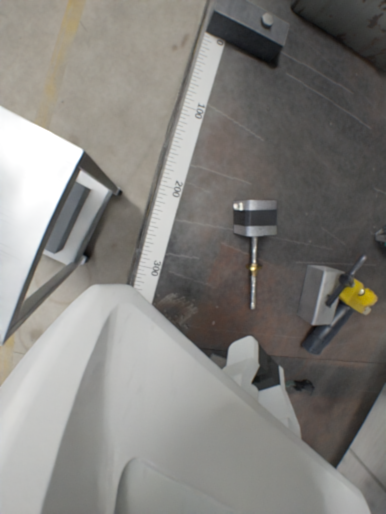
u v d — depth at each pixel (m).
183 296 0.307
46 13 0.844
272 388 0.123
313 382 0.397
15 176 0.324
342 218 0.335
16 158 0.319
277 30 0.225
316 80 0.282
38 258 0.383
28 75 0.888
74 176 0.363
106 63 0.944
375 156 0.325
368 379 0.436
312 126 0.294
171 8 0.939
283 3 0.251
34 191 0.335
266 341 0.351
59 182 0.340
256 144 0.285
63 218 0.764
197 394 0.063
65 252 0.883
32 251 0.352
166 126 1.060
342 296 0.312
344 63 0.284
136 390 0.051
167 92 1.025
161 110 1.039
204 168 0.279
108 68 0.950
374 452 0.500
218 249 0.304
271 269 0.326
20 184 0.328
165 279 0.298
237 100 0.268
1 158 0.314
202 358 0.074
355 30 0.252
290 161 0.299
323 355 0.387
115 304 0.058
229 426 0.065
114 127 1.015
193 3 0.951
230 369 0.113
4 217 0.333
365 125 0.311
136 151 1.059
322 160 0.308
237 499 0.052
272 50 0.242
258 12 0.217
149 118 1.037
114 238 1.123
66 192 0.365
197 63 0.249
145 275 0.290
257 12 0.217
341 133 0.305
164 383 0.057
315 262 0.340
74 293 1.137
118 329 0.055
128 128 1.028
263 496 0.058
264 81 0.269
